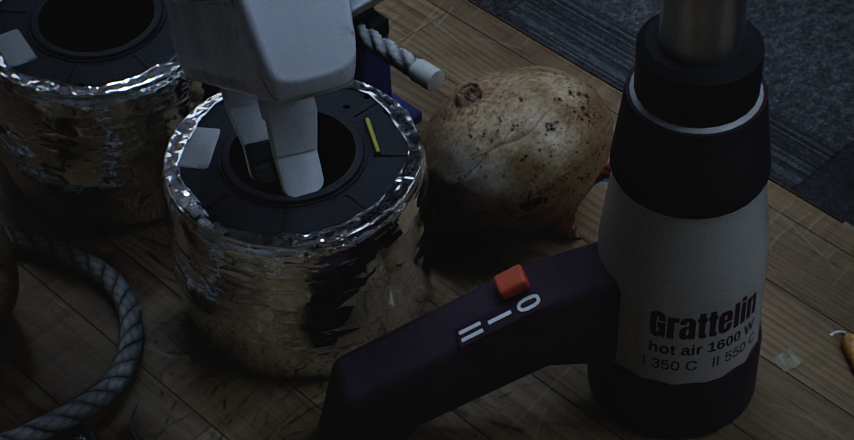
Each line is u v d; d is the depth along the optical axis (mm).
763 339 975
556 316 879
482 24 1166
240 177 966
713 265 851
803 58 2502
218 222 908
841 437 927
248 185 978
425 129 1011
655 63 798
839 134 2393
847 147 2375
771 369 960
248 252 899
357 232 902
